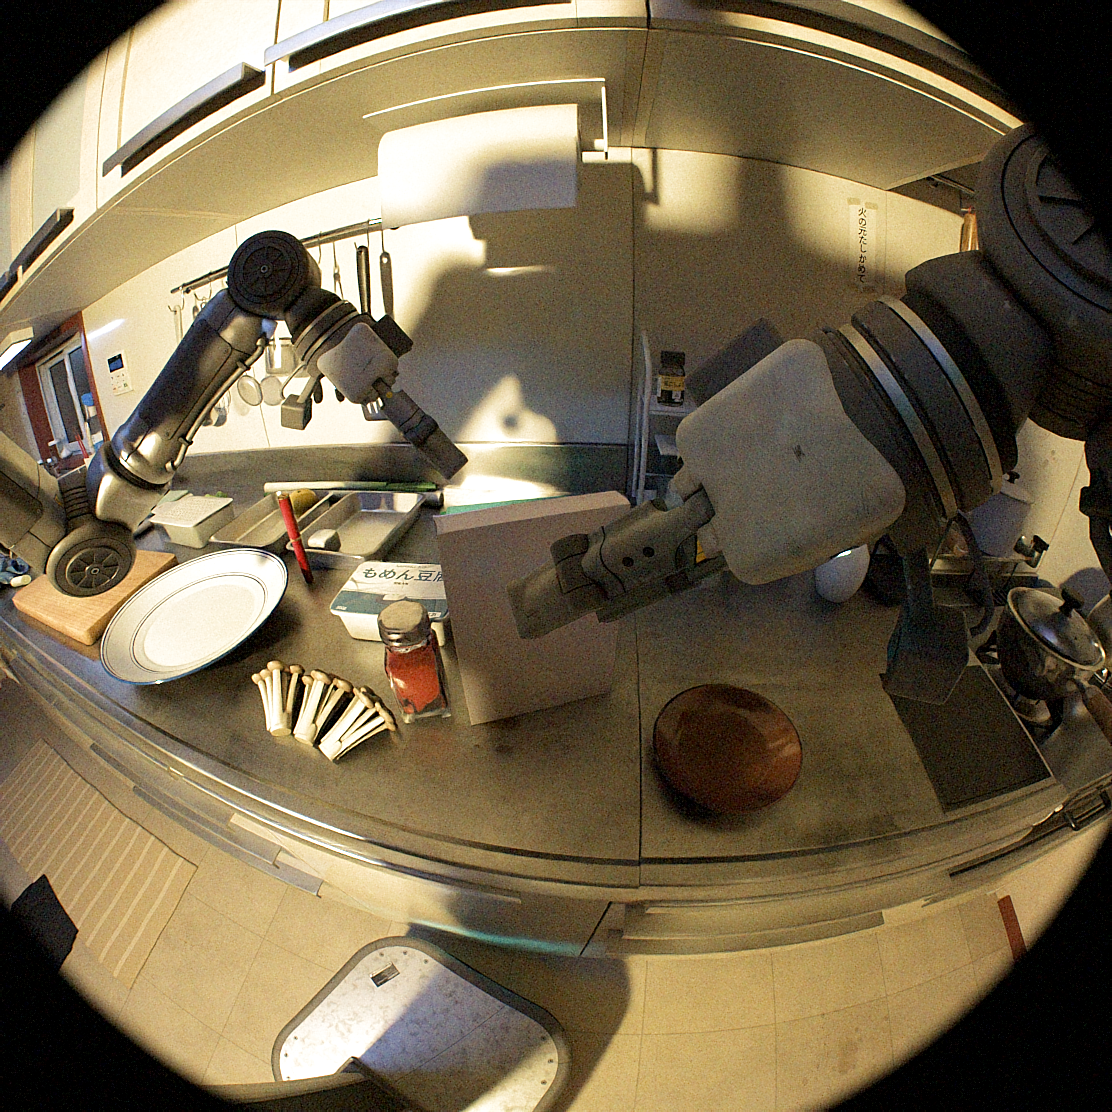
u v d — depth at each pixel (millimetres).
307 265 255
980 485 64
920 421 67
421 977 469
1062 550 558
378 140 412
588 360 665
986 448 59
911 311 65
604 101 316
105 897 537
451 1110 252
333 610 407
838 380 78
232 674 378
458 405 738
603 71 277
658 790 278
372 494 715
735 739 303
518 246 588
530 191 356
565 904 341
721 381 120
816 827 226
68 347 869
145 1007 328
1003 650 344
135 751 315
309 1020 357
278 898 723
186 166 310
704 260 553
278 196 530
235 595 488
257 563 530
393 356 305
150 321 720
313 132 345
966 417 59
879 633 396
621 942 387
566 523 271
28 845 530
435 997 438
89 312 717
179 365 253
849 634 402
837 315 545
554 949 556
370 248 614
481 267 613
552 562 158
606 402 695
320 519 632
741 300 573
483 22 199
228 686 362
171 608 457
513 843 247
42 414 1006
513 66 270
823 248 497
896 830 203
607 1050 453
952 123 173
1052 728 261
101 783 860
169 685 351
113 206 311
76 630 375
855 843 205
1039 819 162
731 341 116
